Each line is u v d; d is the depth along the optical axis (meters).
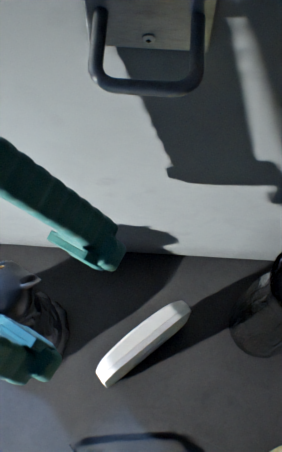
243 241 0.654
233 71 0.355
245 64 0.347
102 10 0.301
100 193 0.549
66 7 0.309
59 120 0.424
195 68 0.289
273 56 0.338
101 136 0.443
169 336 0.669
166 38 0.323
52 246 0.715
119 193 0.546
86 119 0.420
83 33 0.329
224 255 0.708
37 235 0.678
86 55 0.348
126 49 0.341
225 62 0.347
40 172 0.343
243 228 0.615
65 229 0.392
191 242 0.669
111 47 0.340
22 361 0.414
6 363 0.397
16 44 0.342
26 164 0.328
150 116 0.411
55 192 0.362
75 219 0.395
